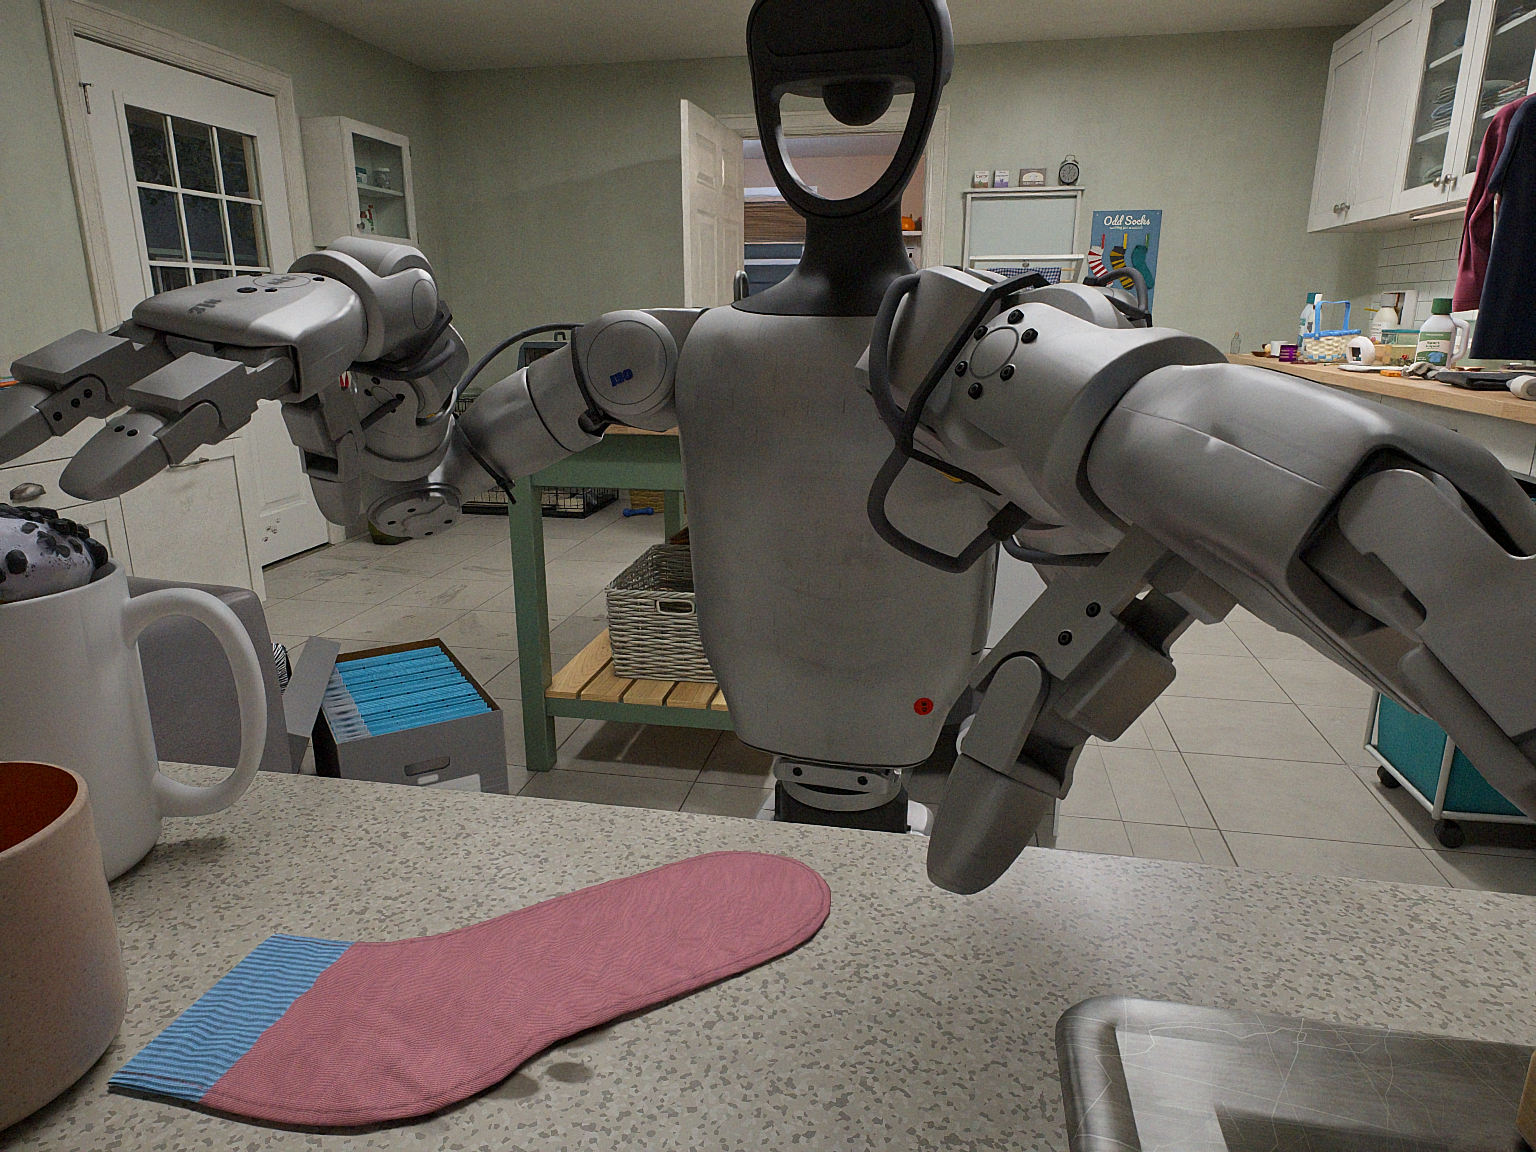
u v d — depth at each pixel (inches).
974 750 9.05
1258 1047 11.34
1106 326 9.60
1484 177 104.67
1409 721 86.57
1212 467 7.03
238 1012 11.92
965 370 10.33
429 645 99.72
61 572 13.53
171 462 14.62
